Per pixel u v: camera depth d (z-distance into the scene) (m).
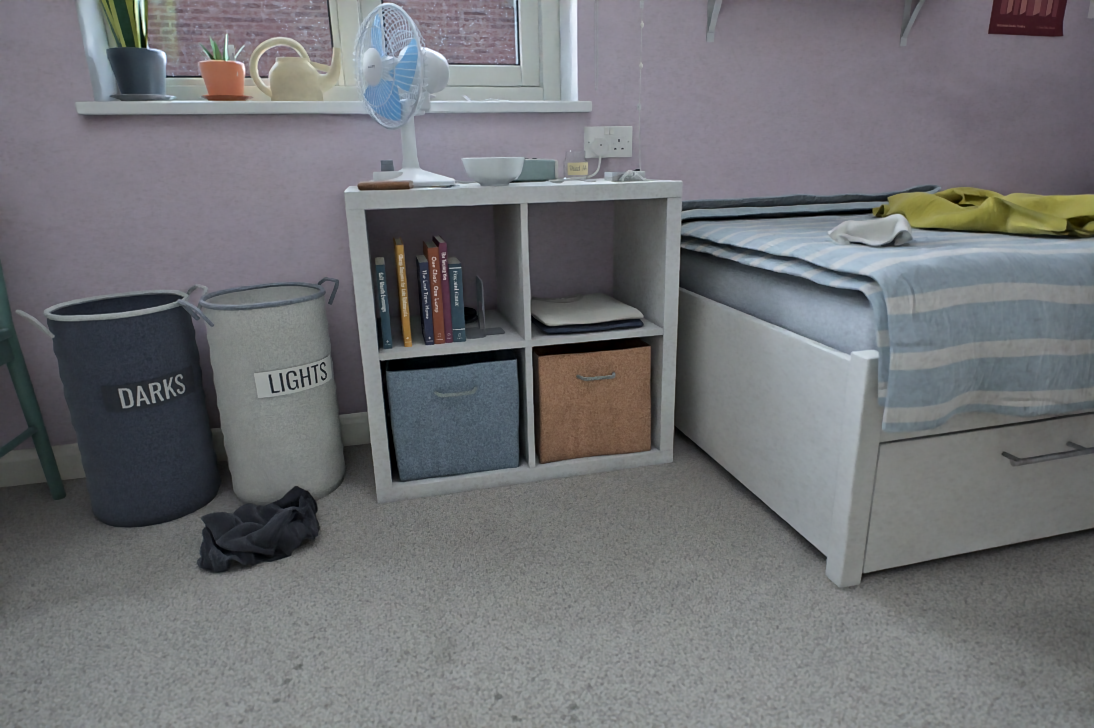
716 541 1.425
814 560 1.351
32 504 1.648
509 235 1.662
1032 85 2.220
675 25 1.868
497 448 1.675
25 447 1.743
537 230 1.929
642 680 1.051
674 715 0.984
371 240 1.820
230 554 1.390
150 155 1.632
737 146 2.014
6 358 1.498
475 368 1.596
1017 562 1.329
